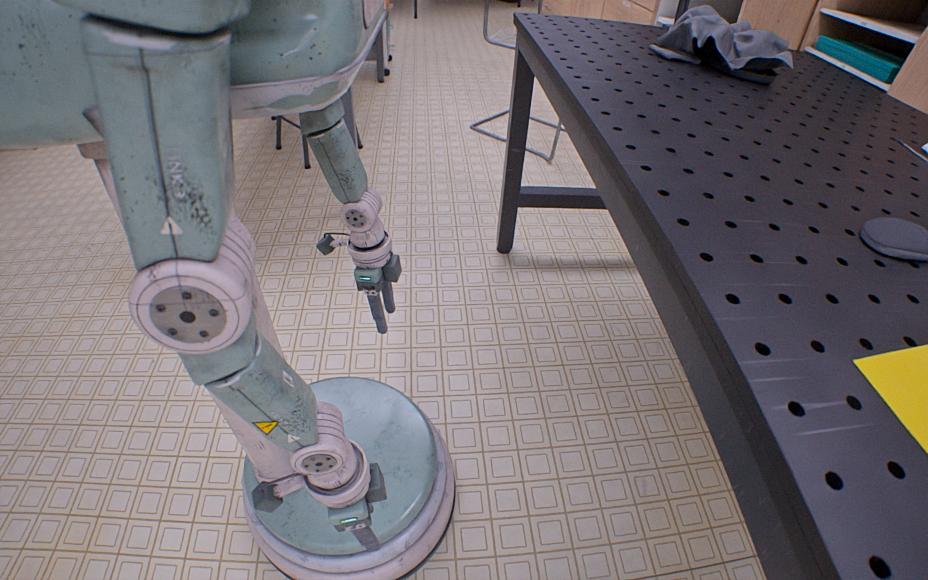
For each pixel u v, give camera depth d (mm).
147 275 227
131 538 822
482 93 2598
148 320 244
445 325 1296
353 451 459
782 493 243
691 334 372
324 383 920
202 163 202
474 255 1519
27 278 1361
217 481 935
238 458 979
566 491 969
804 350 302
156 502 884
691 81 739
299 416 358
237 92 253
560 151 2095
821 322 323
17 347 1146
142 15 146
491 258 1512
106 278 1376
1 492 850
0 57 209
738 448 303
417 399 1121
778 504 245
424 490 777
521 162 1303
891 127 709
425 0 4868
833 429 255
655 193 441
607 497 960
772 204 447
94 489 884
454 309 1342
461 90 2621
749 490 288
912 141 670
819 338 311
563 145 2144
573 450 1040
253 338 313
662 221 406
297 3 231
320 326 1272
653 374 1203
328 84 271
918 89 973
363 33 293
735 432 308
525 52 997
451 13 4320
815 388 278
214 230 227
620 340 1284
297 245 1523
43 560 765
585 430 1078
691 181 466
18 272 1382
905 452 243
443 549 872
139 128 181
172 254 228
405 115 2321
